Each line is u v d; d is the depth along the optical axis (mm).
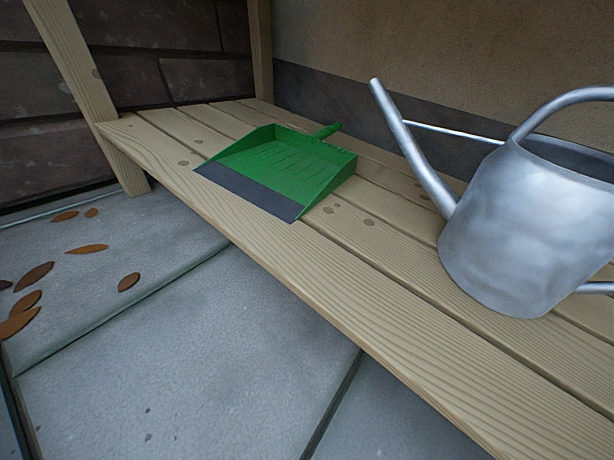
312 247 320
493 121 616
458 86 627
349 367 393
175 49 674
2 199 531
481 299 282
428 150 748
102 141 538
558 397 218
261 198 385
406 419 349
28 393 311
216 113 677
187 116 625
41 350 349
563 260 218
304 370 379
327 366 389
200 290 460
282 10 832
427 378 214
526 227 223
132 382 335
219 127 599
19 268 440
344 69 794
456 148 697
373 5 660
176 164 432
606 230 194
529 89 549
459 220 300
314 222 362
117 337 376
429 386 209
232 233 319
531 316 273
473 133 655
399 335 242
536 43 510
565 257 216
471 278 283
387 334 241
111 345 366
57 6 413
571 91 221
